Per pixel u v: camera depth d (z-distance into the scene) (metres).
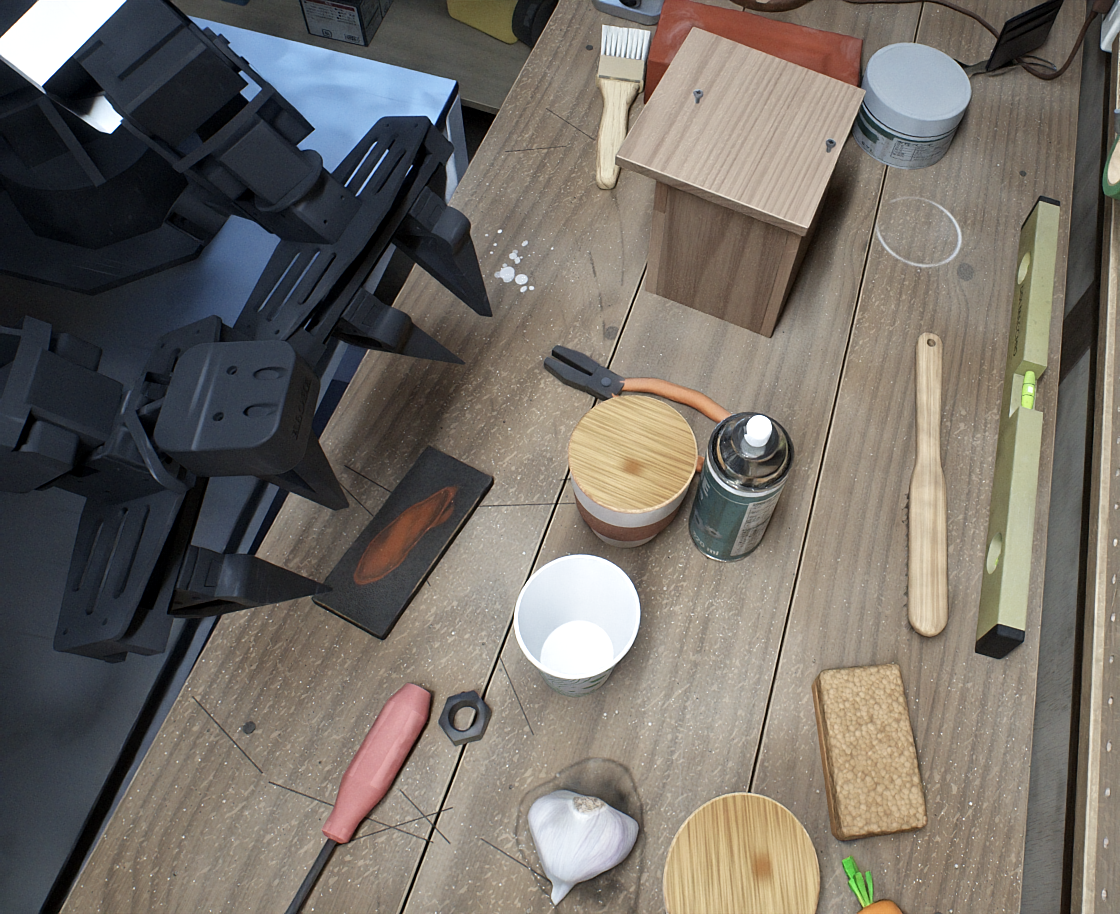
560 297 0.907
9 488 0.389
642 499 0.699
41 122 0.805
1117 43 0.941
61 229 0.858
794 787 0.719
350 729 0.691
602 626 0.746
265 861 0.643
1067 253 1.040
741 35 1.049
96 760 0.681
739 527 0.738
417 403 0.829
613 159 0.985
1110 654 0.602
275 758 0.675
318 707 0.695
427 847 0.664
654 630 0.762
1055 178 1.096
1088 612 0.636
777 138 0.808
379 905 0.640
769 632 0.776
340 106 1.019
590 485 0.698
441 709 0.708
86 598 0.415
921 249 1.009
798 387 0.899
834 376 0.912
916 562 0.790
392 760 0.665
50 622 0.721
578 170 0.990
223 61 0.452
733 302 0.895
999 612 0.762
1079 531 0.804
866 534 0.834
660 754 0.716
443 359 0.585
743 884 0.583
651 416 0.735
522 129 1.006
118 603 0.404
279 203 0.495
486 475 0.793
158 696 0.720
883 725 0.721
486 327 0.878
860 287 0.981
